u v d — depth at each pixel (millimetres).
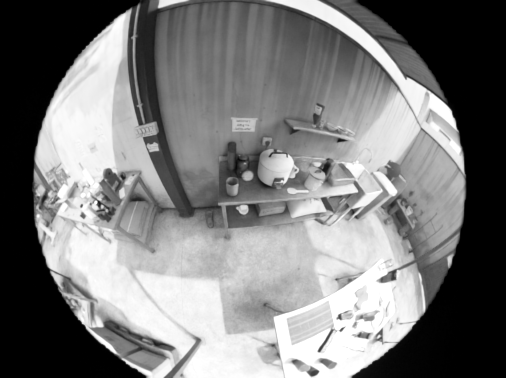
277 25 364
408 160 1477
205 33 379
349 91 751
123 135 778
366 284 529
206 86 711
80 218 532
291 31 397
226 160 1241
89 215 528
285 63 623
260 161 959
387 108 793
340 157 1412
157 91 627
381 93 665
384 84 561
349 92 759
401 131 1030
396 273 394
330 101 859
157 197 1502
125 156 943
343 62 534
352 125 1049
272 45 507
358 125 1043
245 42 483
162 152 904
